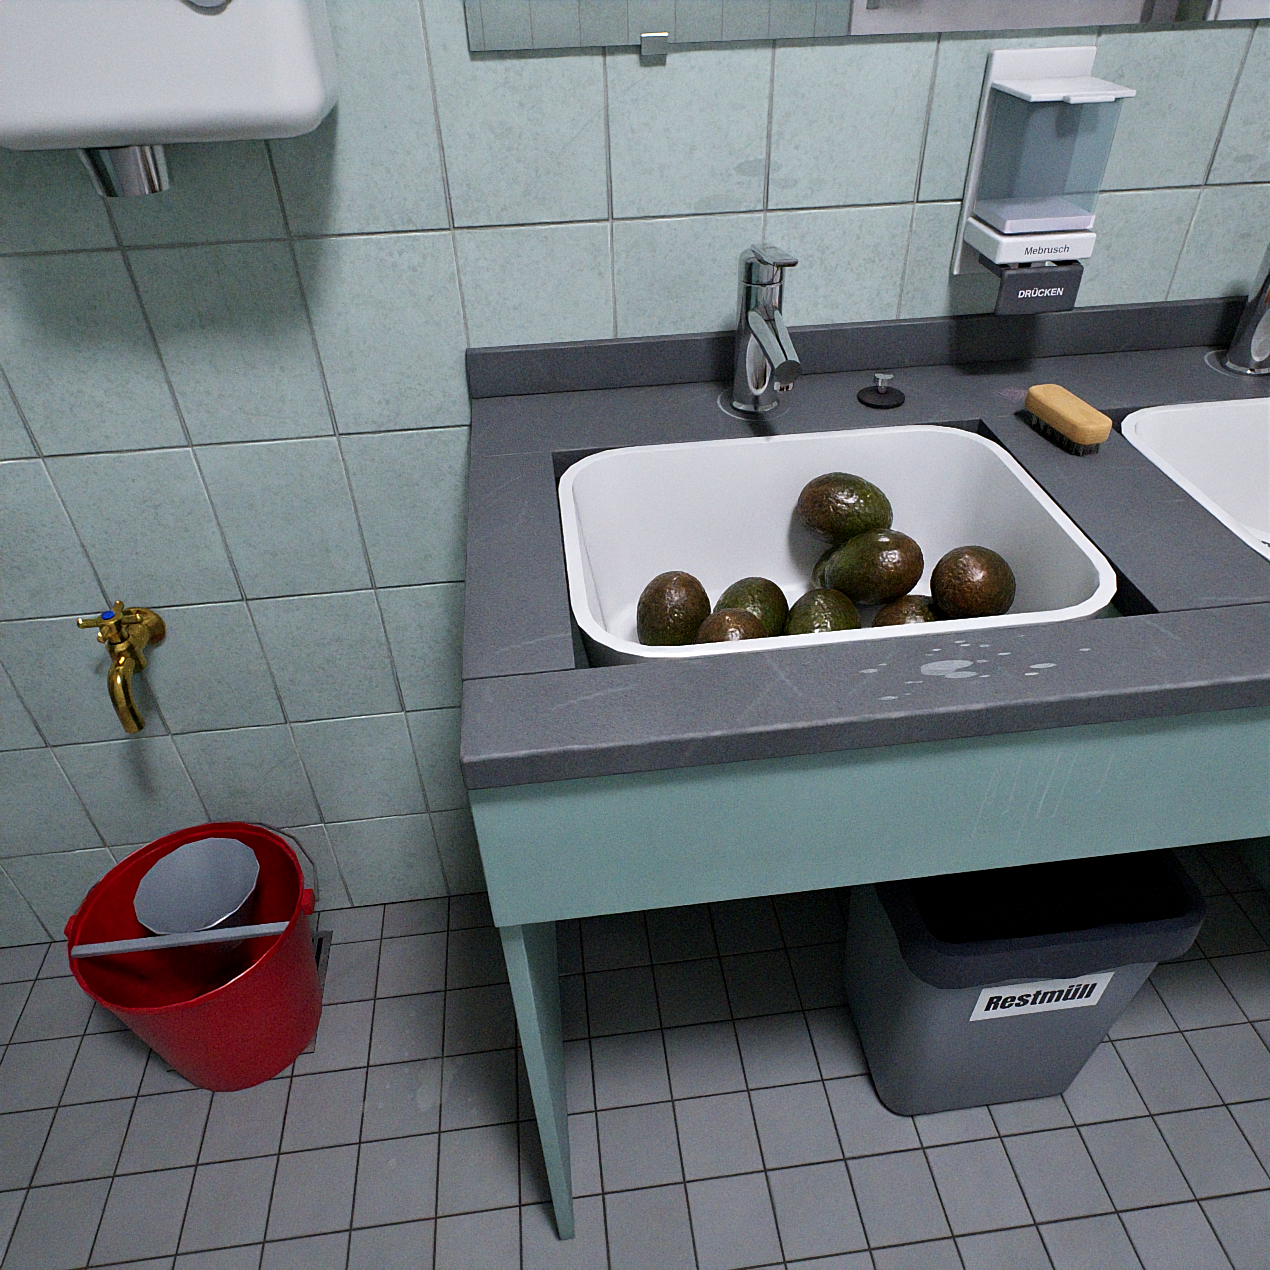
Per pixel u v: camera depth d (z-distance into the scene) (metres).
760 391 0.940
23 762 1.246
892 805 0.676
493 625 0.688
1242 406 0.948
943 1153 1.203
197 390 0.971
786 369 0.827
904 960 1.003
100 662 1.163
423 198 0.886
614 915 1.493
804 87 0.868
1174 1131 1.218
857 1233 1.134
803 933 1.460
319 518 1.078
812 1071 1.290
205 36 0.666
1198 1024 1.330
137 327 0.926
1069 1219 1.143
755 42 0.841
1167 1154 1.196
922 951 0.968
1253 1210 1.144
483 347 0.976
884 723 0.609
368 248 0.907
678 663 0.650
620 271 0.950
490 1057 1.315
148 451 1.005
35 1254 1.136
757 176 0.910
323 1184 1.190
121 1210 1.172
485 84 0.835
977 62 0.873
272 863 1.318
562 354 0.979
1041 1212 1.147
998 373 1.019
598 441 0.914
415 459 1.048
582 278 0.949
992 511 0.883
